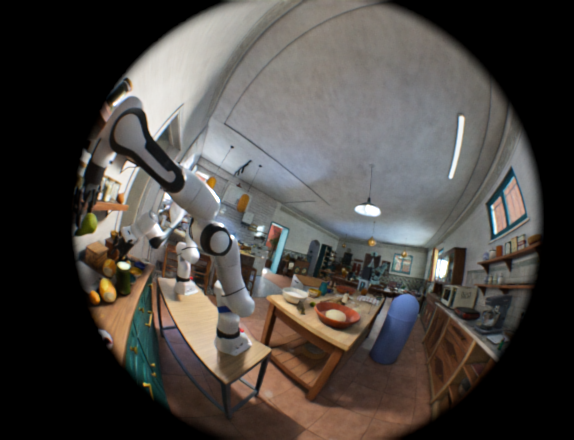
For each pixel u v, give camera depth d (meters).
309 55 0.567
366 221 4.646
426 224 3.097
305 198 4.260
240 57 0.497
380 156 1.682
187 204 0.265
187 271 0.676
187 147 1.385
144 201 0.786
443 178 1.375
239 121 1.601
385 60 0.411
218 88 0.796
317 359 0.892
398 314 1.150
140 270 0.283
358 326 0.804
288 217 5.749
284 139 1.931
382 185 2.352
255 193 4.489
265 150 2.319
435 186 1.640
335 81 0.826
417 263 5.536
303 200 4.480
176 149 1.036
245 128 1.763
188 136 1.085
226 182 3.720
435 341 0.764
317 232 7.382
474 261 0.993
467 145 0.631
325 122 1.429
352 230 6.509
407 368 0.654
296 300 1.022
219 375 0.199
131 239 0.202
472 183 0.979
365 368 0.854
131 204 0.614
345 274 4.338
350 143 1.665
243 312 0.405
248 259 2.721
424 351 0.884
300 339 1.232
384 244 7.223
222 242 0.329
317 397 0.443
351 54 0.474
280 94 1.100
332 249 8.779
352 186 2.783
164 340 0.365
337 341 0.584
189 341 0.284
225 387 0.163
